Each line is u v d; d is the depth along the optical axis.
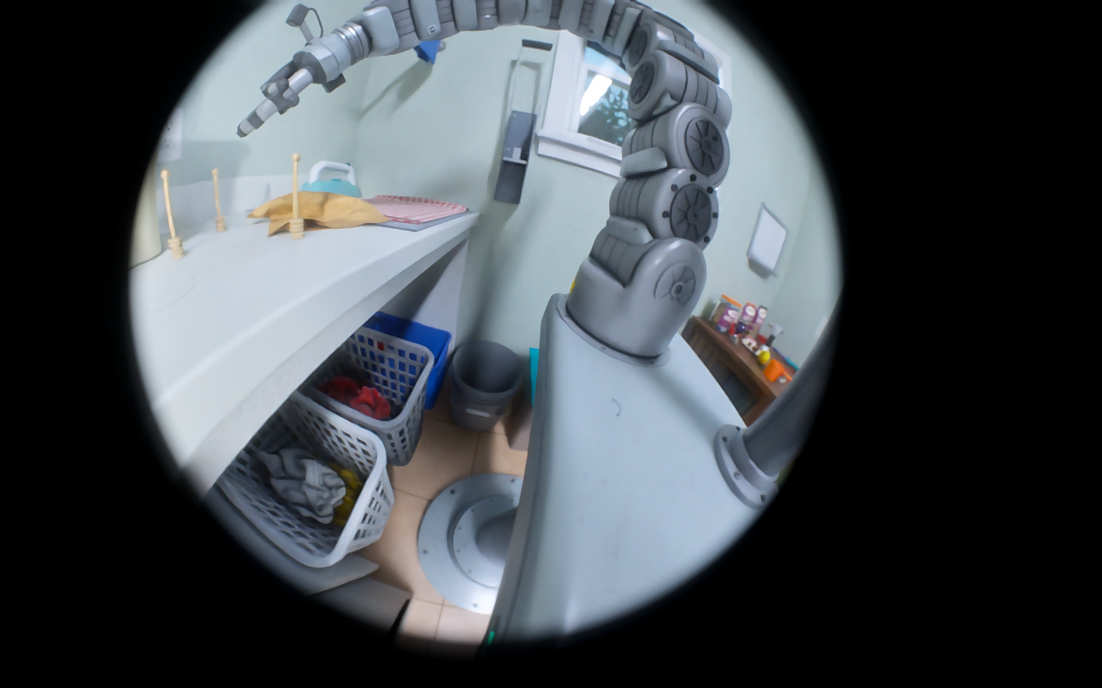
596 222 0.738
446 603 0.186
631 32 0.136
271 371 0.084
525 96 0.588
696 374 0.170
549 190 0.721
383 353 0.679
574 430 0.114
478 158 0.710
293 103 0.120
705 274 0.148
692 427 0.105
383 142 0.717
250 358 0.069
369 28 0.121
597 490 0.075
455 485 0.574
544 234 0.790
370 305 0.245
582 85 0.570
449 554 0.336
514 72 0.550
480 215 0.797
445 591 0.215
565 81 0.527
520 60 0.524
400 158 0.740
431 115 0.656
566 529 0.057
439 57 0.545
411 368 0.771
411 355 1.054
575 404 0.134
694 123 0.106
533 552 0.053
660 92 0.118
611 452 0.097
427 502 0.518
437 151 0.715
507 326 0.981
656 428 0.110
